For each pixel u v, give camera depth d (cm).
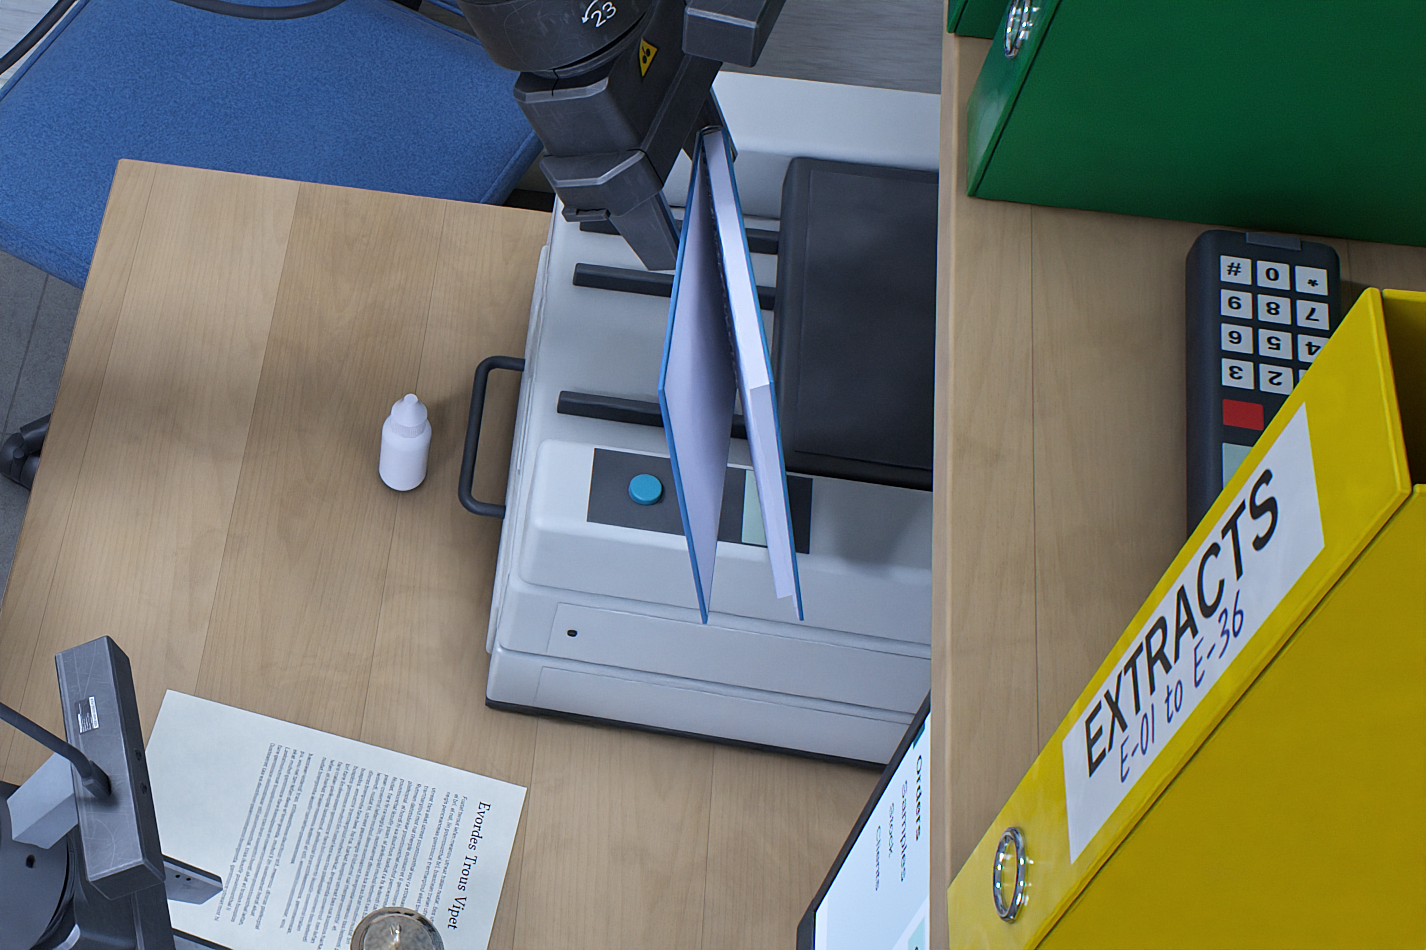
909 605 125.6
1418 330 47.0
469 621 149.3
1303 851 56.5
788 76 242.5
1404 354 47.7
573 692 141.3
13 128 211.7
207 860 140.8
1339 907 58.6
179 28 216.6
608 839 140.6
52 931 112.3
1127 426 82.2
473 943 137.2
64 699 108.1
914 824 103.3
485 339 161.7
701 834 140.6
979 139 87.3
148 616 150.5
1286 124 82.0
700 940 136.9
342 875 139.9
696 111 105.2
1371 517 44.9
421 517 153.8
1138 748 56.5
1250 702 51.1
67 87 213.6
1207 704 52.3
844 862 118.0
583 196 103.8
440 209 168.3
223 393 160.1
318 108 210.8
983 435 82.2
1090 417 82.5
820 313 133.5
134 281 165.8
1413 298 46.4
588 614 133.0
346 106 210.1
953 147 89.6
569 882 139.2
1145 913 60.8
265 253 166.7
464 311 163.1
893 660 130.5
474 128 208.6
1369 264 85.6
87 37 217.4
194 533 153.9
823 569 124.5
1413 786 53.0
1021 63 82.3
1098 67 81.4
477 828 141.3
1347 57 79.0
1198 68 80.6
